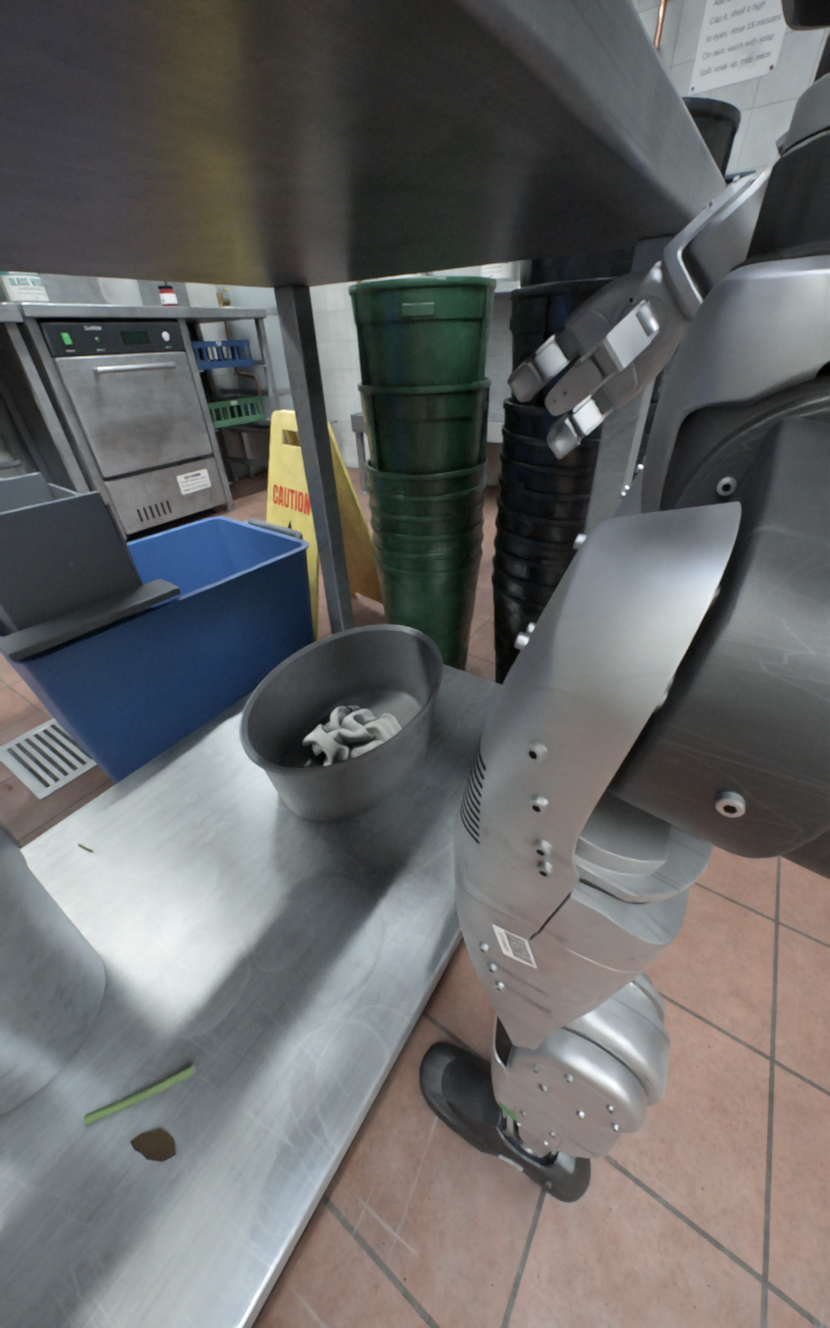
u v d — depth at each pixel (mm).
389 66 144
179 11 116
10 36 123
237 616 903
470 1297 440
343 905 550
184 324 2077
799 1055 576
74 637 733
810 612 98
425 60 141
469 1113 518
